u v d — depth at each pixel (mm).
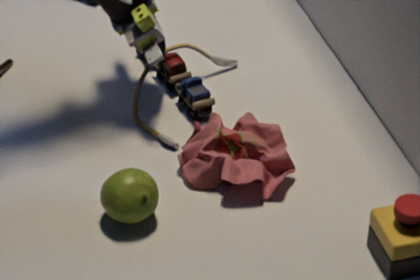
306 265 1105
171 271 1098
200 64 1452
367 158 1266
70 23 1555
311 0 1542
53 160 1264
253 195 1206
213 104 1322
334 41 1469
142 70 1439
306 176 1236
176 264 1107
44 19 1567
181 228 1157
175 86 1354
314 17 1542
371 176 1236
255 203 1194
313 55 1473
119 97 1382
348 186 1220
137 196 1121
